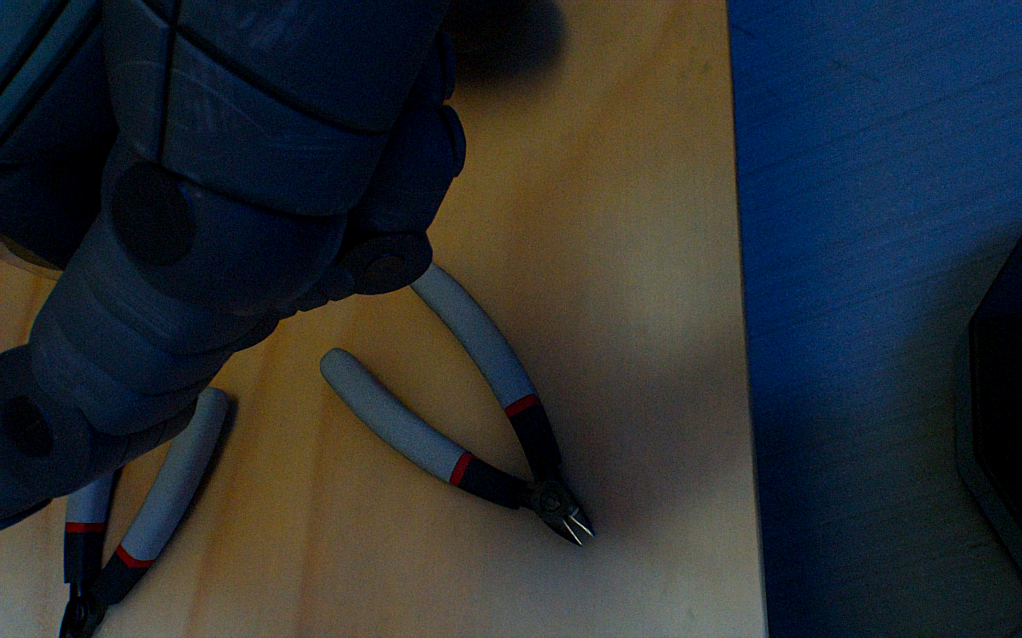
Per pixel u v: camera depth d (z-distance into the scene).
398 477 0.313
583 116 0.329
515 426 0.289
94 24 0.082
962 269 1.104
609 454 0.288
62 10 0.079
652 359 0.292
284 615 0.313
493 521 0.295
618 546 0.278
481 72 0.352
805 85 1.250
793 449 1.113
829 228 1.179
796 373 1.139
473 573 0.293
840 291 1.150
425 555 0.301
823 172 1.204
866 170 1.184
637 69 0.327
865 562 1.048
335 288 0.143
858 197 1.177
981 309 0.914
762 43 1.294
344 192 0.093
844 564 1.055
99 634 0.340
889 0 1.242
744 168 1.247
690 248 0.299
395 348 0.329
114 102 0.085
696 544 0.270
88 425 0.105
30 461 0.110
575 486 0.289
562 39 0.343
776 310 1.172
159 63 0.078
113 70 0.082
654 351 0.292
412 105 0.128
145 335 0.098
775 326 1.166
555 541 0.286
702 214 0.301
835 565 1.058
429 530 0.303
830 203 1.188
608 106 0.326
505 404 0.291
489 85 0.349
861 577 1.044
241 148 0.083
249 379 0.349
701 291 0.293
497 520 0.295
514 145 0.336
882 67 1.217
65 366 0.102
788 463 1.111
